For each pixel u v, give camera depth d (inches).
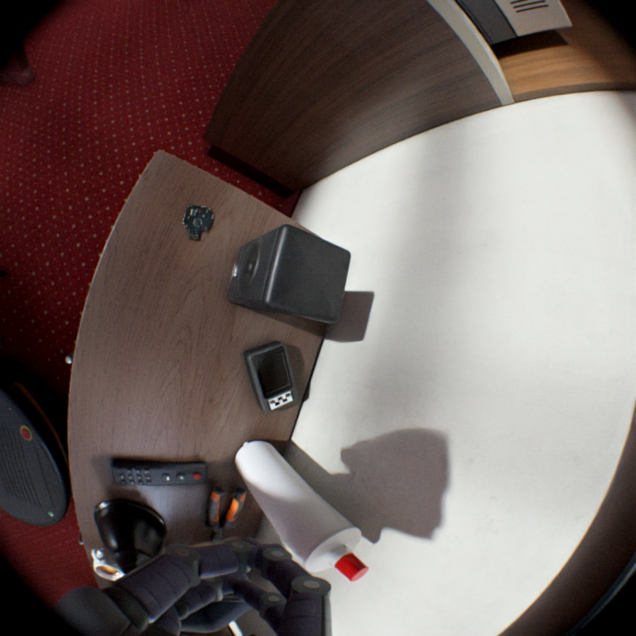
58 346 19.92
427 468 9.69
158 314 11.98
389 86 14.43
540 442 6.34
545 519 4.52
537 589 2.56
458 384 10.28
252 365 14.42
